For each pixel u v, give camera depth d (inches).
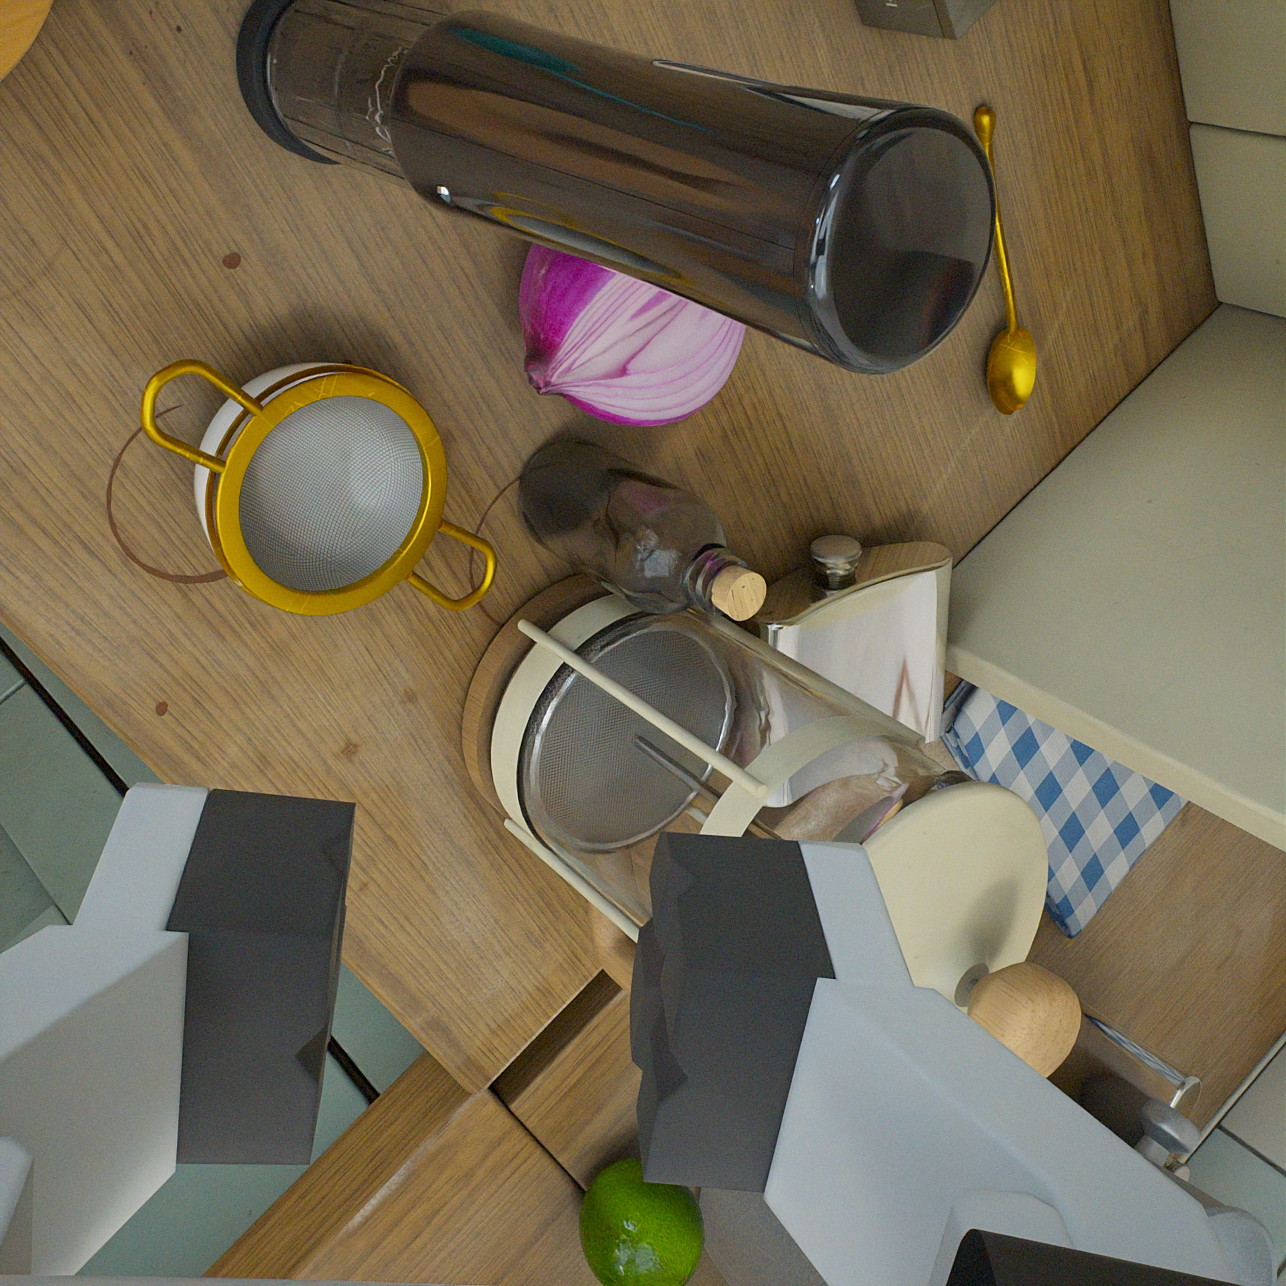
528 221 13.39
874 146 10.37
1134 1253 3.20
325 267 18.22
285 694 20.04
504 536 21.19
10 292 16.31
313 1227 24.61
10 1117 3.28
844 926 4.06
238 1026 3.81
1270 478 25.87
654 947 4.51
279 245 17.80
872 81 22.13
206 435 17.53
